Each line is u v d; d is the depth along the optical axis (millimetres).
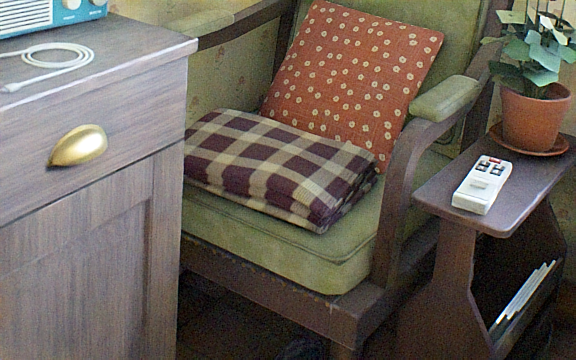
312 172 1557
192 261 1636
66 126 1148
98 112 1193
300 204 1502
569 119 1908
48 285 1188
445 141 1831
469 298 1379
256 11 1972
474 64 1711
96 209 1234
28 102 1068
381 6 1915
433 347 1432
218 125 1715
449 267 1385
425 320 1431
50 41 1267
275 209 1524
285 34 2069
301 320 1507
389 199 1428
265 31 2179
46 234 1161
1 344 1144
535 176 1480
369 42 1805
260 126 1718
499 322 1478
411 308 1442
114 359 1346
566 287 1979
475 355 1389
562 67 1894
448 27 1827
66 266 1212
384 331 1935
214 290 2040
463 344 1398
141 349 1410
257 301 1559
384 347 1883
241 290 1577
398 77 1749
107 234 1273
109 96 1204
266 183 1514
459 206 1358
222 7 2007
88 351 1289
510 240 1741
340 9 1899
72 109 1150
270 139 1663
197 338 1872
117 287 1313
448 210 1351
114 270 1298
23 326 1165
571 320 1988
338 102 1767
